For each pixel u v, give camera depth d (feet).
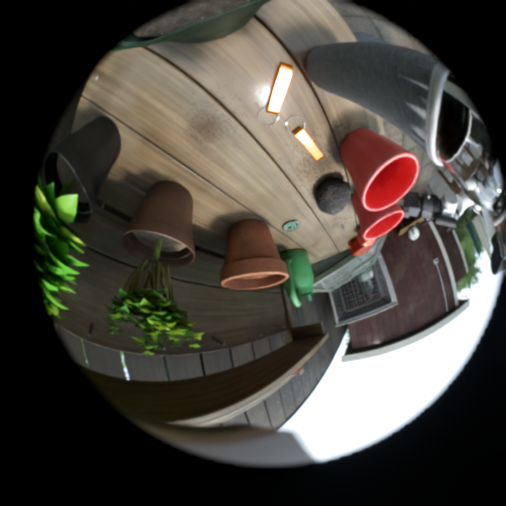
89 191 0.209
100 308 0.357
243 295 1.547
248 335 1.300
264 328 1.544
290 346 1.455
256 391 0.475
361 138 0.494
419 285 4.739
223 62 0.267
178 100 0.343
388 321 5.113
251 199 0.893
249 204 0.927
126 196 0.615
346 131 0.570
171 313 0.410
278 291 2.187
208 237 1.163
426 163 3.788
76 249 0.164
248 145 0.595
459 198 0.637
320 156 0.648
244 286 1.110
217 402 0.328
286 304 2.118
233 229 1.021
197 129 0.475
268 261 0.828
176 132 0.454
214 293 1.244
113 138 0.287
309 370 2.266
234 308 1.351
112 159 0.334
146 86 0.227
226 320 1.195
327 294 5.954
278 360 1.007
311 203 1.017
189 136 0.490
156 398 0.186
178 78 0.266
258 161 0.677
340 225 1.371
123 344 0.370
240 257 0.846
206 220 0.979
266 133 0.559
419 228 5.687
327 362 3.124
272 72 0.333
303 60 0.288
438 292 3.706
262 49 0.244
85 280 0.327
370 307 5.011
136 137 0.387
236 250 0.888
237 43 0.207
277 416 0.956
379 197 0.641
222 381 0.593
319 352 3.022
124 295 0.300
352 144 0.538
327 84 0.287
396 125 0.172
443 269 3.913
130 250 0.532
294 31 0.170
